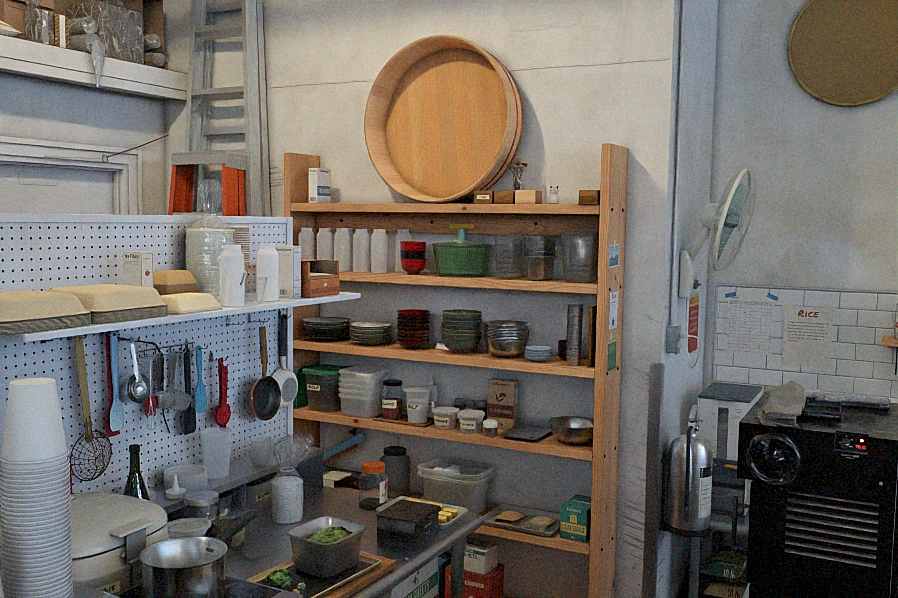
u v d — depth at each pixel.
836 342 3.990
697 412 3.809
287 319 2.995
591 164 3.594
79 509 2.027
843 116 3.913
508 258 3.797
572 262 3.663
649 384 3.546
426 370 4.030
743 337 4.173
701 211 3.660
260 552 2.376
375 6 4.017
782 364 4.100
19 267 2.086
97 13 4.101
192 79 4.399
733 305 4.184
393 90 3.954
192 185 4.367
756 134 4.090
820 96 3.914
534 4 3.658
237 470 2.663
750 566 2.131
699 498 3.523
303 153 4.265
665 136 3.446
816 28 3.925
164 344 2.509
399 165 3.962
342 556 2.165
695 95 3.803
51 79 4.018
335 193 4.194
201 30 4.321
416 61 3.891
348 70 4.110
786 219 4.055
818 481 2.042
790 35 3.950
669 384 3.663
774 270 4.096
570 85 3.611
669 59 3.416
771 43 4.031
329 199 4.086
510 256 3.792
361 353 3.908
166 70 4.417
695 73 3.780
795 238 4.043
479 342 3.892
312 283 2.663
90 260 2.266
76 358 2.204
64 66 3.889
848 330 3.962
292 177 4.037
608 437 3.483
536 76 3.678
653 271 3.506
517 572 3.886
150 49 4.530
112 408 2.290
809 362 4.044
